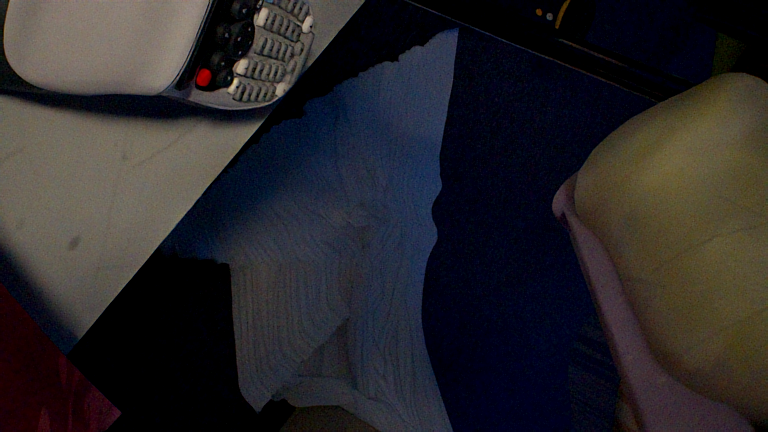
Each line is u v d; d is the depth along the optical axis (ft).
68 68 1.253
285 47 1.638
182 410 7.362
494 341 12.325
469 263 10.642
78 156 1.498
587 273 0.185
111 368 6.488
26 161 1.422
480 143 9.623
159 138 1.624
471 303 11.170
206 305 7.057
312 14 1.682
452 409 12.111
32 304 1.548
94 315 1.675
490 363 12.546
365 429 8.225
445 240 9.898
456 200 9.718
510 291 12.044
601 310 0.172
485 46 8.870
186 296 6.823
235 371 7.734
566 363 15.461
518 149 10.438
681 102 0.202
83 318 1.656
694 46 14.002
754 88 0.191
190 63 1.332
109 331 6.319
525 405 14.590
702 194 0.171
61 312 1.607
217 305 7.167
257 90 1.619
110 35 1.258
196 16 1.306
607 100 12.025
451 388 11.780
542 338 13.898
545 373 14.745
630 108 12.853
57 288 1.577
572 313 14.588
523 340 13.244
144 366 6.766
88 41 1.249
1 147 1.376
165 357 6.918
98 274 1.641
